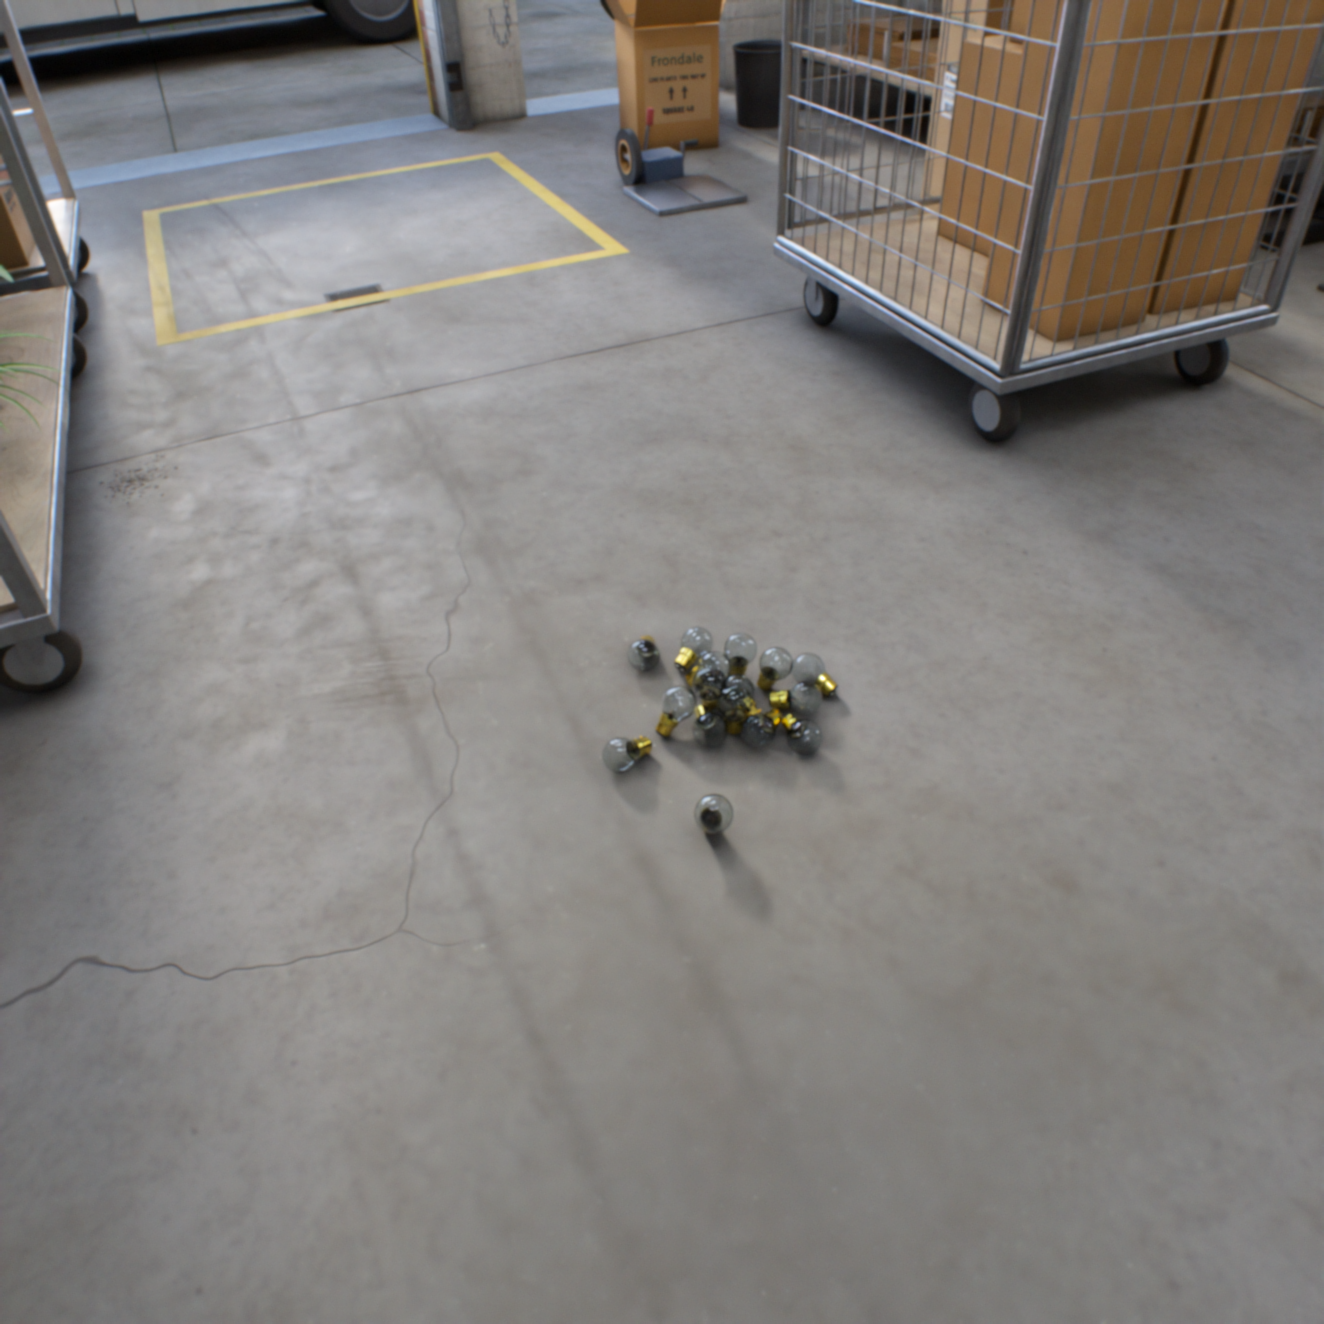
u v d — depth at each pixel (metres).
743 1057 0.981
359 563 1.644
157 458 1.944
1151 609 1.489
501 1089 0.963
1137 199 1.657
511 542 1.676
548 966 1.065
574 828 1.208
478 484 1.822
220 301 2.577
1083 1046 0.974
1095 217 1.646
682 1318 0.807
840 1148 0.909
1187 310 1.882
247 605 1.568
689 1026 1.008
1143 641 1.434
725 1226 0.861
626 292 2.509
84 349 2.220
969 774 1.253
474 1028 1.013
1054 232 1.564
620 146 3.164
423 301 2.513
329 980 1.059
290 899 1.140
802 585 1.560
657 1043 0.995
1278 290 1.860
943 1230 0.851
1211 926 1.071
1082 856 1.150
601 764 1.287
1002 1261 0.830
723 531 1.680
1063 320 1.756
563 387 2.111
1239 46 1.573
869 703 1.356
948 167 2.131
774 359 2.183
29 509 1.451
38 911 1.134
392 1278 0.835
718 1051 0.986
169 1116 0.947
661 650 1.453
